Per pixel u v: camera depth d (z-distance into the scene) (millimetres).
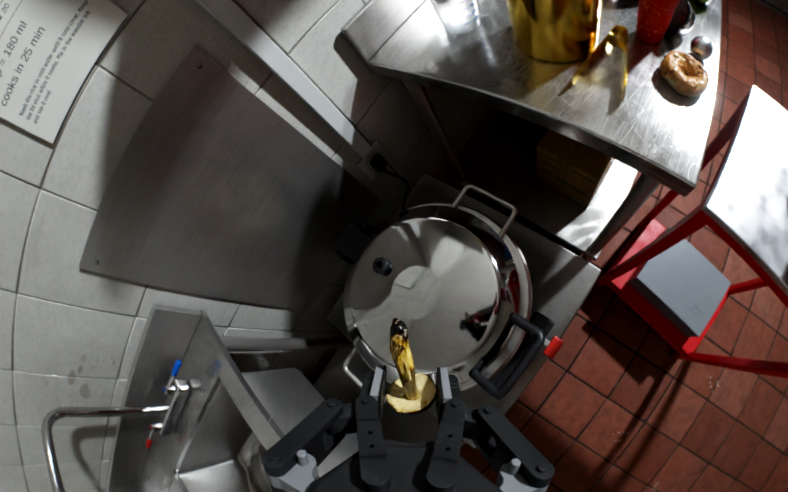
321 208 731
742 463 494
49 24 148
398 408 176
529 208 981
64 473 320
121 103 291
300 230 711
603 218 867
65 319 316
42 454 267
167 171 397
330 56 532
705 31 303
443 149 905
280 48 448
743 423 561
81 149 268
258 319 747
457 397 164
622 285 857
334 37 512
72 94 222
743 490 435
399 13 560
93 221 320
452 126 1010
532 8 329
